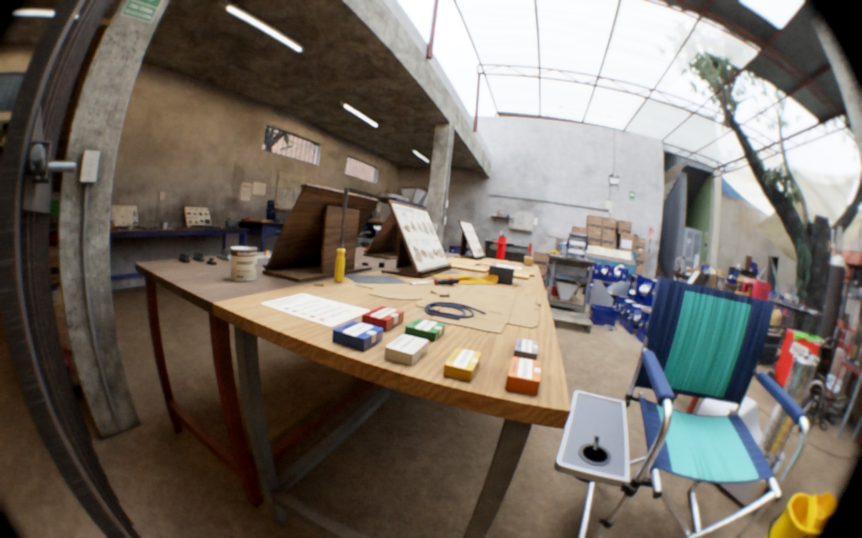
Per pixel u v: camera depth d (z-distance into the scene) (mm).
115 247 2404
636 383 886
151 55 1922
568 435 743
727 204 6328
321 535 678
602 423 789
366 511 823
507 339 568
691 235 7489
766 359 1797
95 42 512
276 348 2053
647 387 863
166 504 550
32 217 177
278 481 704
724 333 683
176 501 587
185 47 2044
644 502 744
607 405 900
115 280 2446
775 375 1219
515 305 865
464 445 1264
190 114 3016
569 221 7776
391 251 2106
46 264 421
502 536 728
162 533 428
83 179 550
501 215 8360
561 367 443
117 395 762
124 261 2557
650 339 859
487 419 1494
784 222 2599
